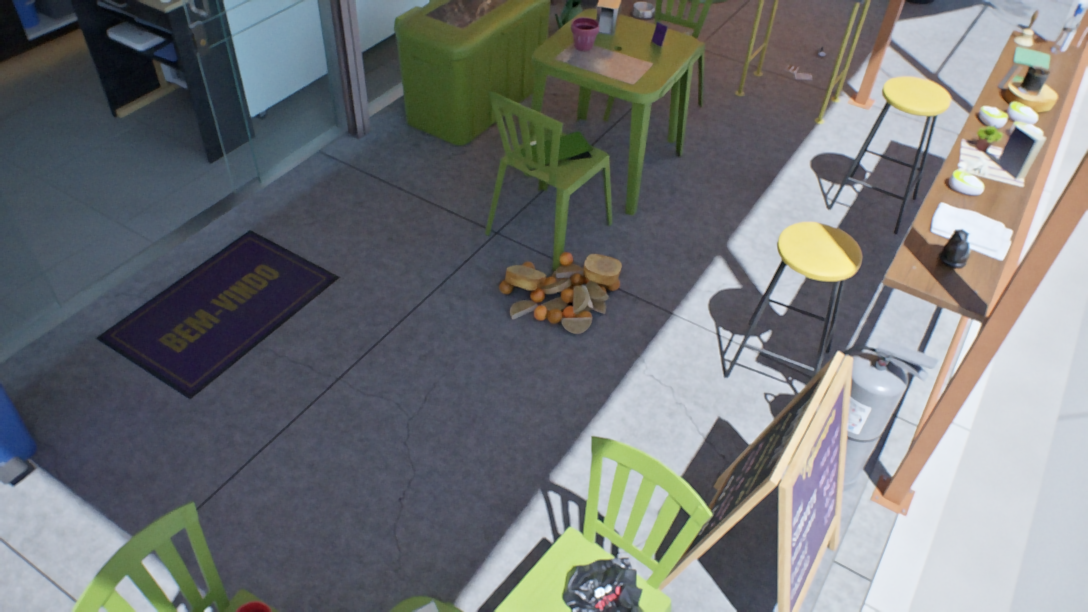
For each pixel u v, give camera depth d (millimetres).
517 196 4524
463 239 4256
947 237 2919
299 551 3016
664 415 3521
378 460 3302
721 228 4408
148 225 4227
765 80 5506
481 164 4715
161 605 2211
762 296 3734
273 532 3064
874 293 4106
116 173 4513
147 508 3110
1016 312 2510
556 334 3821
